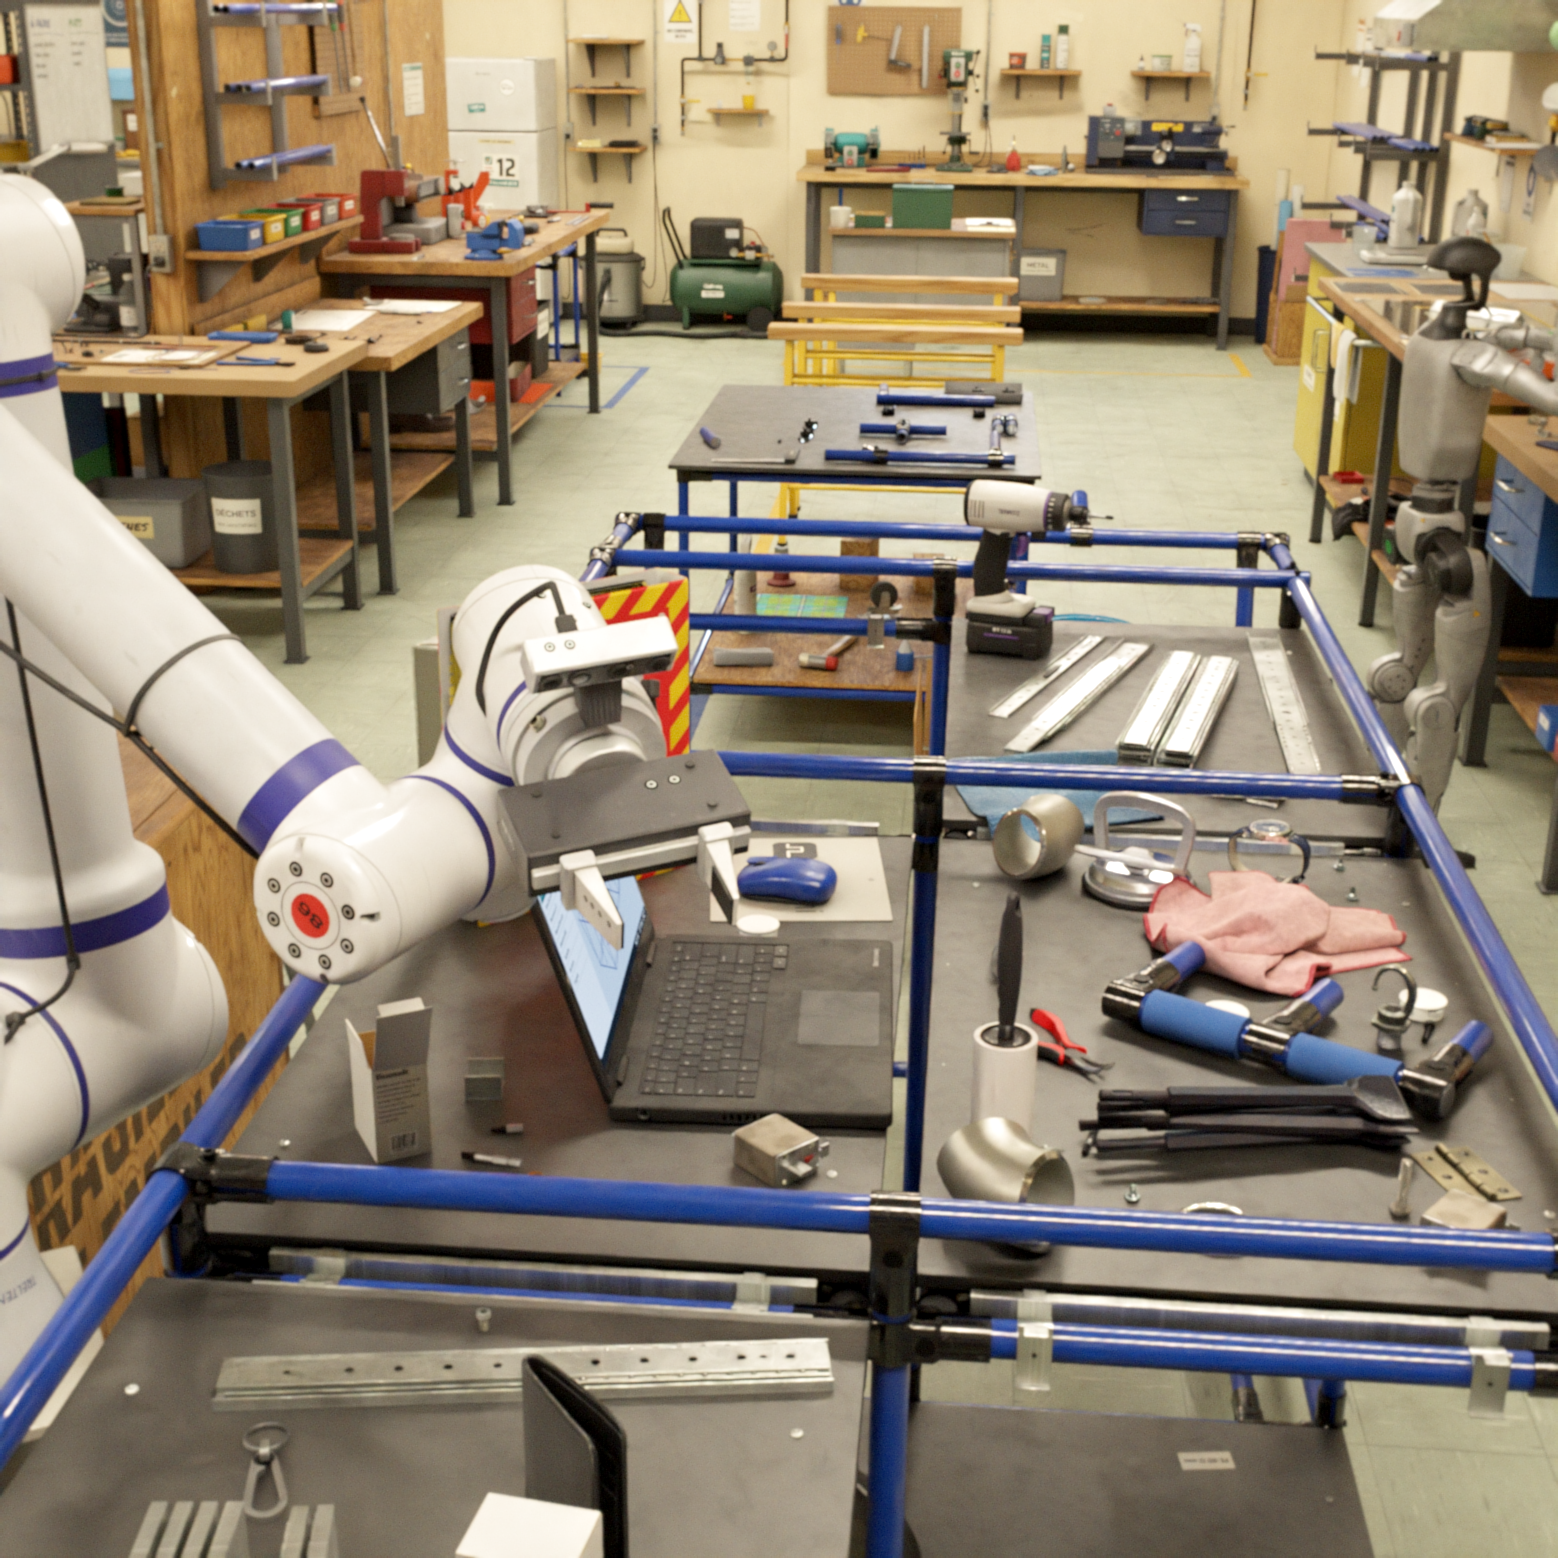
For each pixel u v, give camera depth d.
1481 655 4.363
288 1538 1.163
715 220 11.628
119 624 1.317
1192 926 2.022
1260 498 7.941
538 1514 1.148
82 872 1.621
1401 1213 1.562
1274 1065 1.762
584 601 1.378
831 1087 1.712
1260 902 2.006
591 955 1.739
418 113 8.652
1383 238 8.663
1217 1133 1.653
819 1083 1.718
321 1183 1.459
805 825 2.329
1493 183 7.807
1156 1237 1.413
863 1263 1.502
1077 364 10.863
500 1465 1.291
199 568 5.952
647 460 8.482
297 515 6.573
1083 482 8.176
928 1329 1.454
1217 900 2.030
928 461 4.918
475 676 1.353
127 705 1.326
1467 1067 1.733
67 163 9.983
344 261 7.390
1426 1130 1.689
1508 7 6.836
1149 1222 1.416
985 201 11.760
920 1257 1.510
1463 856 4.541
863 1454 2.449
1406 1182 1.557
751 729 5.358
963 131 11.639
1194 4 11.302
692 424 9.214
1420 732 4.413
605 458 8.511
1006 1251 1.519
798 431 5.299
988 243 9.799
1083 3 11.351
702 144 11.789
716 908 2.083
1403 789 2.208
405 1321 1.431
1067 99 11.531
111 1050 1.634
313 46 7.277
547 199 11.607
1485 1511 2.596
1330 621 6.358
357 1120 1.667
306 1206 1.565
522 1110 1.704
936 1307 1.476
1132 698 2.735
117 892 1.626
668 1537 1.232
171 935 1.695
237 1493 1.265
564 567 6.869
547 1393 1.196
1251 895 2.015
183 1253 1.486
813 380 7.102
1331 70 11.357
